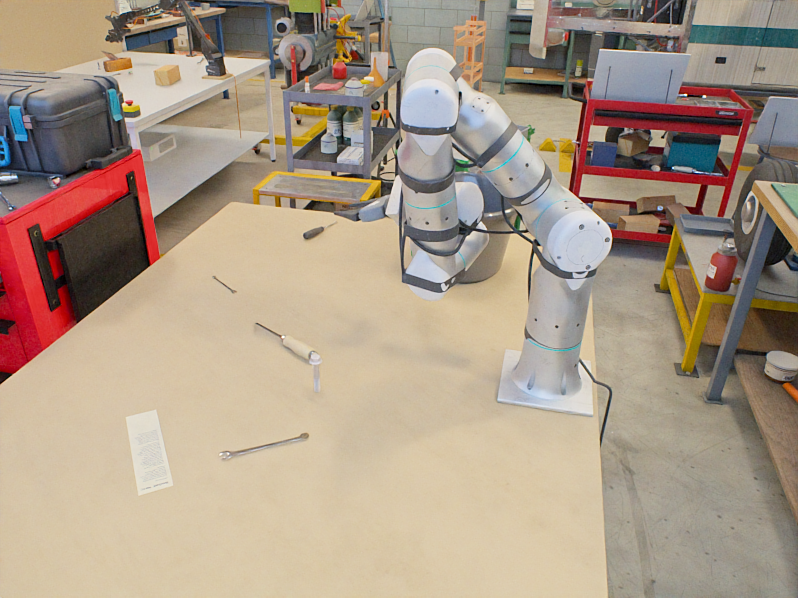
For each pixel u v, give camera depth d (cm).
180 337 164.0
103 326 167.8
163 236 396.3
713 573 194.4
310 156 375.7
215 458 127.1
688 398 267.6
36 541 109.3
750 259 236.3
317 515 115.2
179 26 604.7
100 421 135.8
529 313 140.4
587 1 753.0
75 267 177.6
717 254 260.5
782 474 200.0
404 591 102.4
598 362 288.8
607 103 340.3
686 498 220.1
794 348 275.6
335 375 151.3
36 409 138.8
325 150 380.1
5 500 116.9
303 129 611.1
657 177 352.7
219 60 423.2
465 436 133.9
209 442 131.0
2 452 127.4
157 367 152.7
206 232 220.2
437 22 798.7
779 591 189.5
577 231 123.8
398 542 110.5
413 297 184.0
